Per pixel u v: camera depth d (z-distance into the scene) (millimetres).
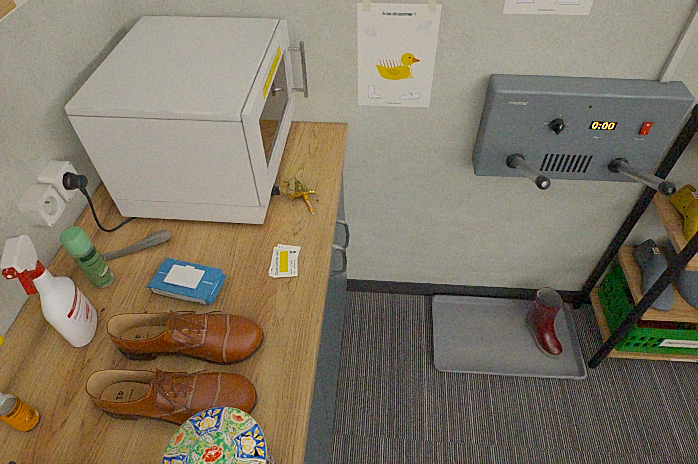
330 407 1508
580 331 1951
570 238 1732
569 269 1873
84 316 905
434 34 1186
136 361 902
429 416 1728
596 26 1137
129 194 1075
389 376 1834
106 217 1162
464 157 1482
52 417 830
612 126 1245
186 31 1109
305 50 1248
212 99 914
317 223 1137
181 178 1023
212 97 919
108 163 1005
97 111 900
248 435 665
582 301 1973
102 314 973
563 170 1373
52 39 966
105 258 1067
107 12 1152
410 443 1665
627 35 1147
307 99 1364
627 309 1669
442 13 1145
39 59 933
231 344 875
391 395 1783
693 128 1291
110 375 821
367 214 1719
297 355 906
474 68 1249
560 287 1970
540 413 1727
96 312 977
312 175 1254
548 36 1166
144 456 785
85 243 926
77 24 1043
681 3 1078
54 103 985
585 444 1650
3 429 816
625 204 1580
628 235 1695
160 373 792
